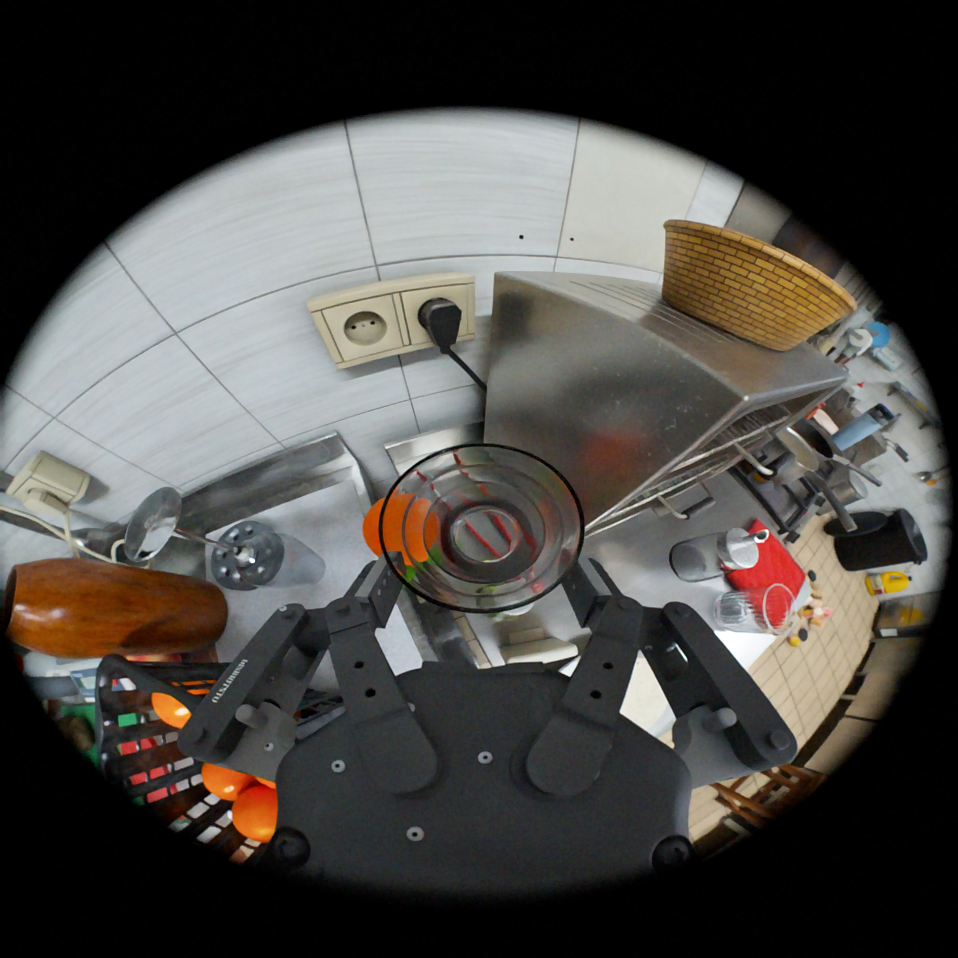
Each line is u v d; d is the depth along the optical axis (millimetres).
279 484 377
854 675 590
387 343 212
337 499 380
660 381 98
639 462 137
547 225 150
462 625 1033
